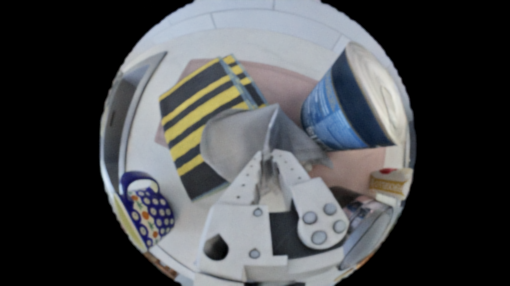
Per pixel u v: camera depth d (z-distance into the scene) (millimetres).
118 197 54
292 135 134
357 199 80
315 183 55
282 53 163
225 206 55
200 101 153
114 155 267
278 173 94
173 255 136
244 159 137
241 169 136
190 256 138
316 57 163
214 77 155
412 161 83
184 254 138
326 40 143
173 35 166
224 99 152
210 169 147
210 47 168
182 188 149
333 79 66
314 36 147
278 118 120
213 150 138
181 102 154
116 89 172
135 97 156
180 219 145
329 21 89
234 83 154
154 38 137
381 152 147
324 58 163
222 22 152
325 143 118
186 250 139
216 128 142
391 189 82
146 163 153
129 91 287
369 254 107
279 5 91
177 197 148
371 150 148
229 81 154
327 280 118
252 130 138
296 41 166
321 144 128
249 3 94
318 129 111
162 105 150
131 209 65
